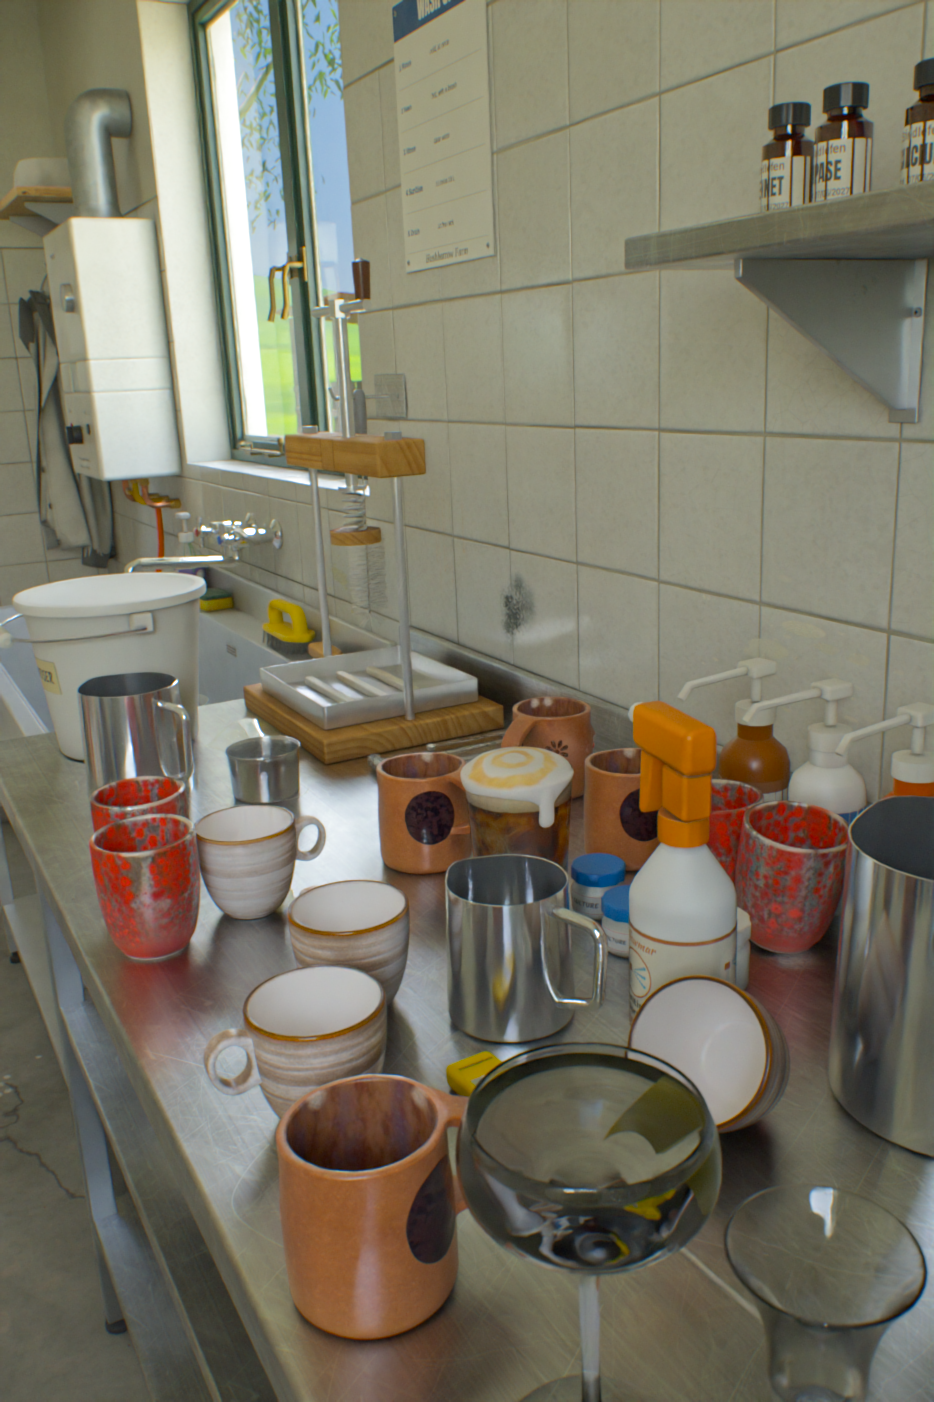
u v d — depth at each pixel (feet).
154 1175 3.995
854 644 3.224
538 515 4.559
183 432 8.800
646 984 2.424
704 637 3.792
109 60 8.882
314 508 5.129
